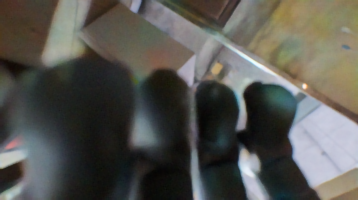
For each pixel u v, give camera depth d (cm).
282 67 78.9
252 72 477.8
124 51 93.6
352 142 146.6
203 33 285.4
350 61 65.9
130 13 106.4
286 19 73.6
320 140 183.5
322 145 175.5
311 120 226.7
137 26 101.3
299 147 207.2
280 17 74.6
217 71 488.7
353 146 142.9
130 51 93.4
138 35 98.2
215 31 91.6
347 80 67.8
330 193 83.4
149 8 139.6
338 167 141.1
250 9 80.0
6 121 65.0
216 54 495.3
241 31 84.5
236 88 514.5
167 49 92.8
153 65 88.7
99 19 105.4
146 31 99.2
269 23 77.4
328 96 72.3
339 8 64.0
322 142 178.7
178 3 99.5
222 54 512.1
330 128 183.3
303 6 69.5
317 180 150.0
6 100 70.6
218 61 492.3
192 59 93.1
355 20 62.5
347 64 66.6
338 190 81.0
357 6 61.4
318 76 72.5
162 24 170.0
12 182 60.8
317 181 149.3
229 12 80.8
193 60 95.9
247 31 83.0
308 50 72.2
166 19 169.9
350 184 78.1
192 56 90.0
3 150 69.5
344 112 70.5
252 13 79.9
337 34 66.1
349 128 160.5
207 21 92.7
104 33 100.1
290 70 77.5
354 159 133.8
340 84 69.2
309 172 164.7
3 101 71.1
